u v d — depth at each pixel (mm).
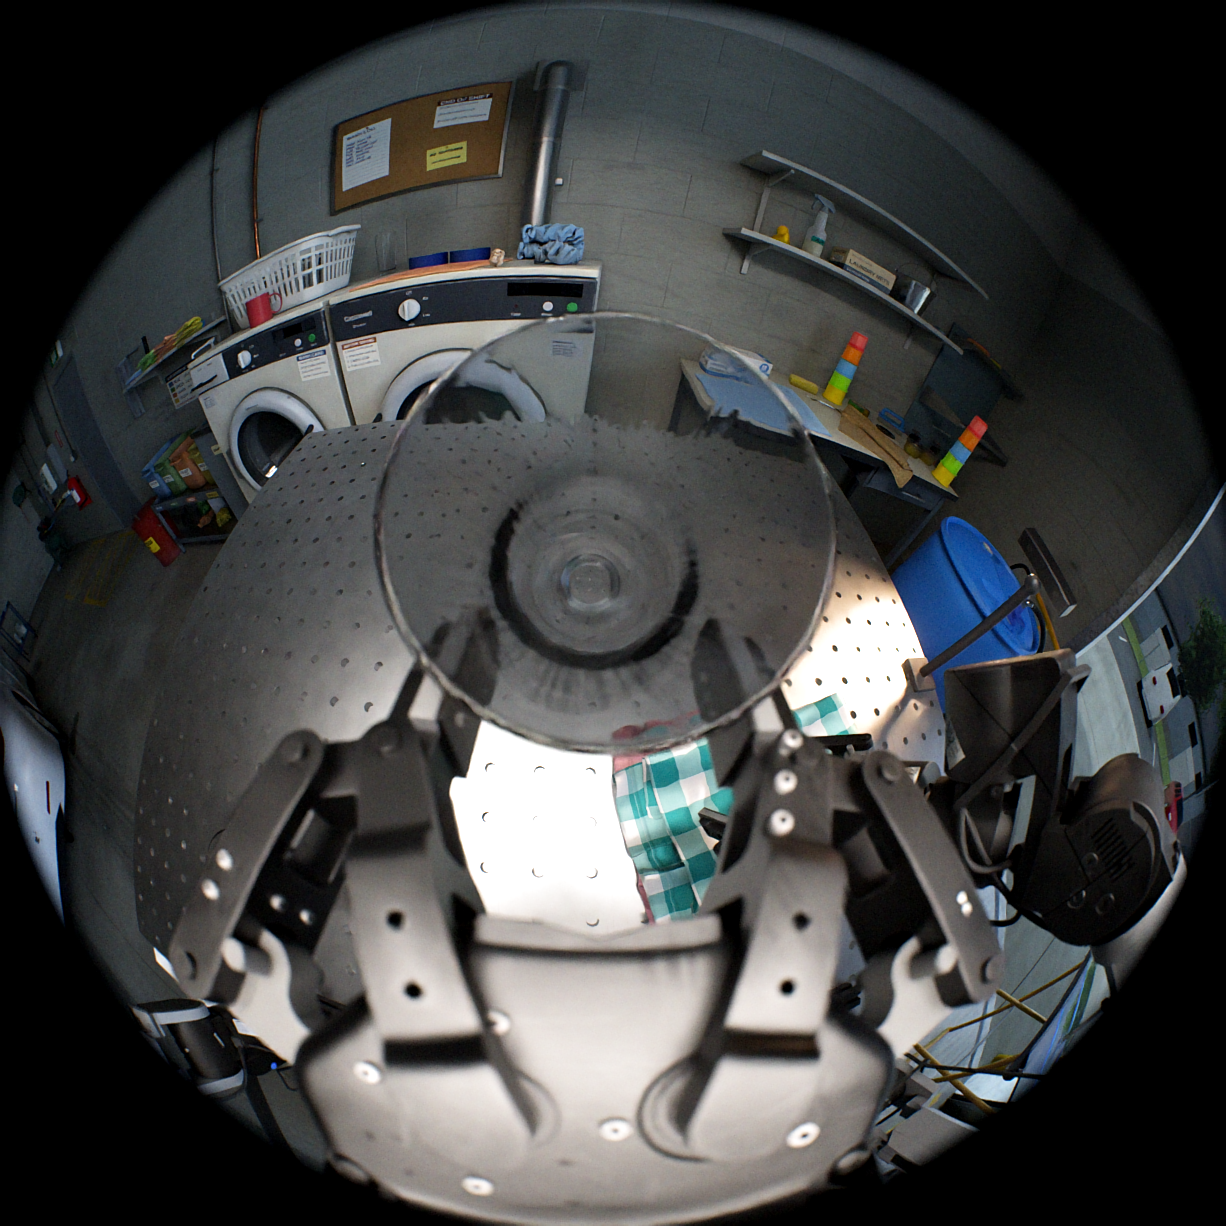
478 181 570
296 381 648
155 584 1158
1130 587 390
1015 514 1125
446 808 63
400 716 63
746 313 1075
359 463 580
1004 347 757
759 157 407
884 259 697
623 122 394
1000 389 960
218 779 251
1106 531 523
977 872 75
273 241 445
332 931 209
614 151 513
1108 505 482
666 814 329
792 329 1101
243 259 425
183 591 1200
